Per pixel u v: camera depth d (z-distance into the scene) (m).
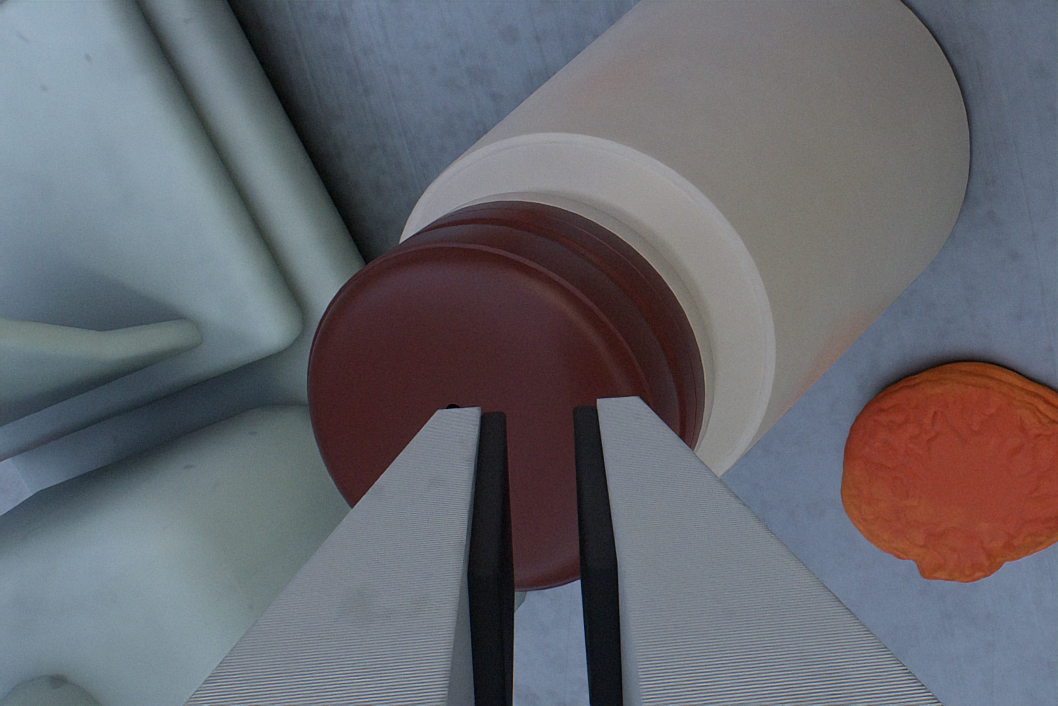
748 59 0.202
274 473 0.254
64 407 0.275
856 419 0.262
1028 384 0.256
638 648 0.085
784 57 0.207
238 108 0.265
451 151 0.273
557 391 0.151
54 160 0.260
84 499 0.254
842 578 0.278
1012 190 0.249
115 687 0.238
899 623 0.277
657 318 0.159
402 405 0.156
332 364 0.157
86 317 0.268
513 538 0.157
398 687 0.081
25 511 0.269
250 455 0.253
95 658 0.238
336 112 0.276
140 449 0.289
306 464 0.260
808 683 0.081
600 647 0.104
